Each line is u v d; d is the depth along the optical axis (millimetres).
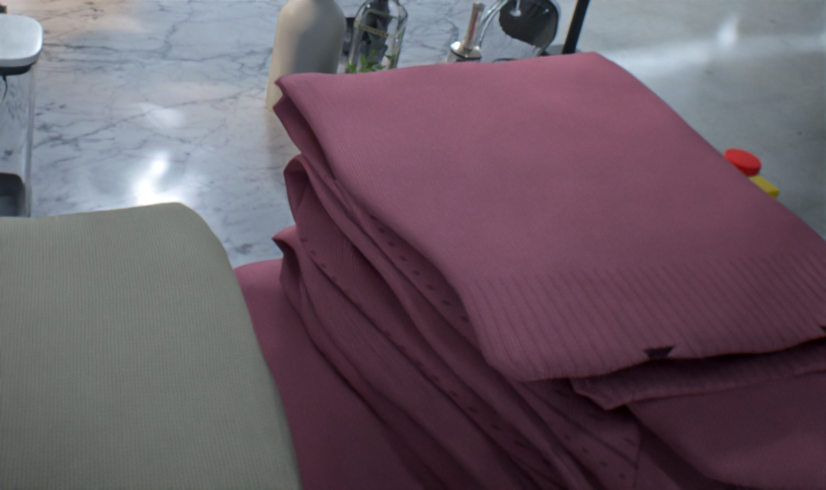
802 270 542
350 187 560
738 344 483
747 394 486
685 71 3309
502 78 685
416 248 518
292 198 684
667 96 3136
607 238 543
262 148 1211
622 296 502
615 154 619
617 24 3563
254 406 476
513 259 515
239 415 467
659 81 3219
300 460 569
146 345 493
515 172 586
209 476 433
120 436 444
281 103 680
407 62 1456
